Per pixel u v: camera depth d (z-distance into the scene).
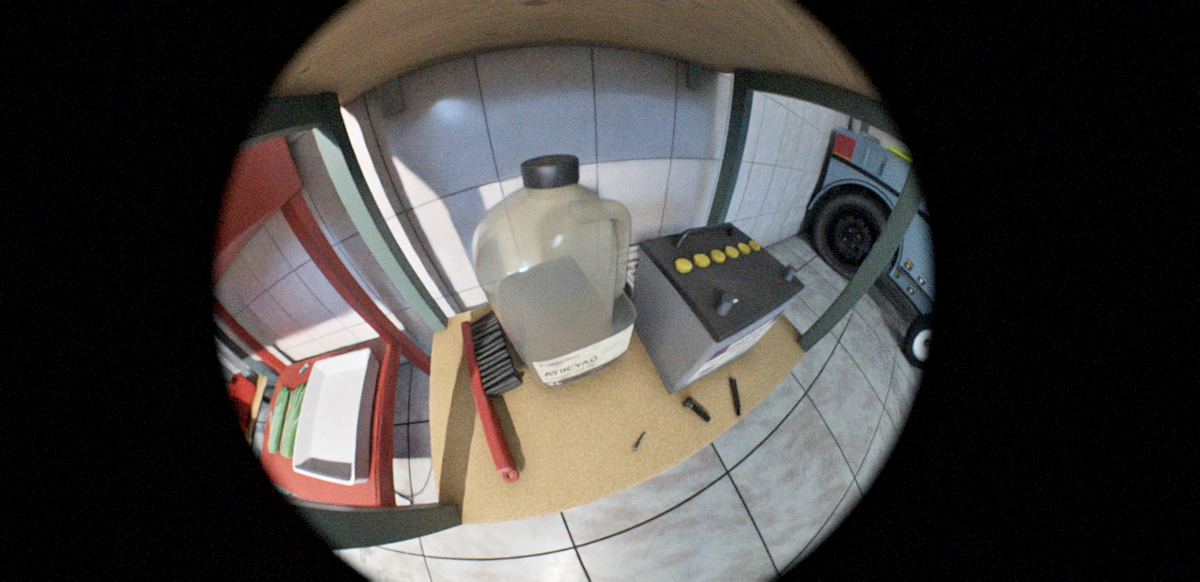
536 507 0.189
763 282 0.215
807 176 0.659
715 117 0.381
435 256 0.417
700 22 0.109
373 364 0.349
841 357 0.412
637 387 0.311
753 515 0.209
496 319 0.389
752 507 0.226
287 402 0.227
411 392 0.526
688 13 0.097
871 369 0.311
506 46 0.207
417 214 0.345
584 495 0.200
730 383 0.287
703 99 0.344
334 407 0.271
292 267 0.252
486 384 0.297
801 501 0.172
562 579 0.179
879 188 0.326
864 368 0.333
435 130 0.264
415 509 0.115
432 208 0.351
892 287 0.459
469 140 0.298
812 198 0.822
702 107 0.358
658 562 0.190
